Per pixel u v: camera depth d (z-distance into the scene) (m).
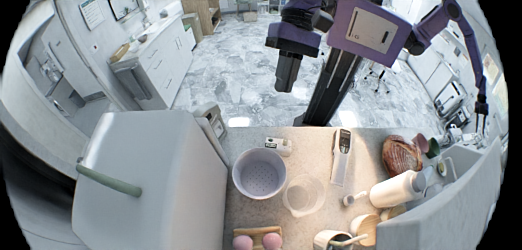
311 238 0.366
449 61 1.228
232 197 0.450
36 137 0.515
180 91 1.991
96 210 0.128
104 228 0.116
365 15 0.373
